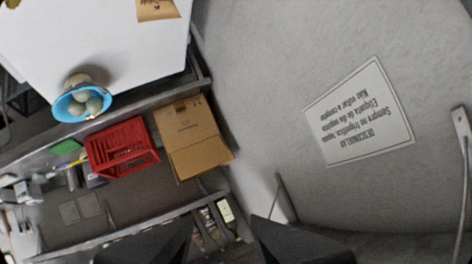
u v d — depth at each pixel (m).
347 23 0.336
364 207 0.442
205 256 1.169
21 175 0.846
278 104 0.640
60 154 0.882
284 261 0.078
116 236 1.019
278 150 0.734
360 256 0.364
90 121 0.852
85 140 0.893
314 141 0.547
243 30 0.661
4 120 0.932
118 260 0.060
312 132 0.539
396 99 0.301
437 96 0.231
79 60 0.539
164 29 0.624
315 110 0.502
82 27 0.439
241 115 0.912
